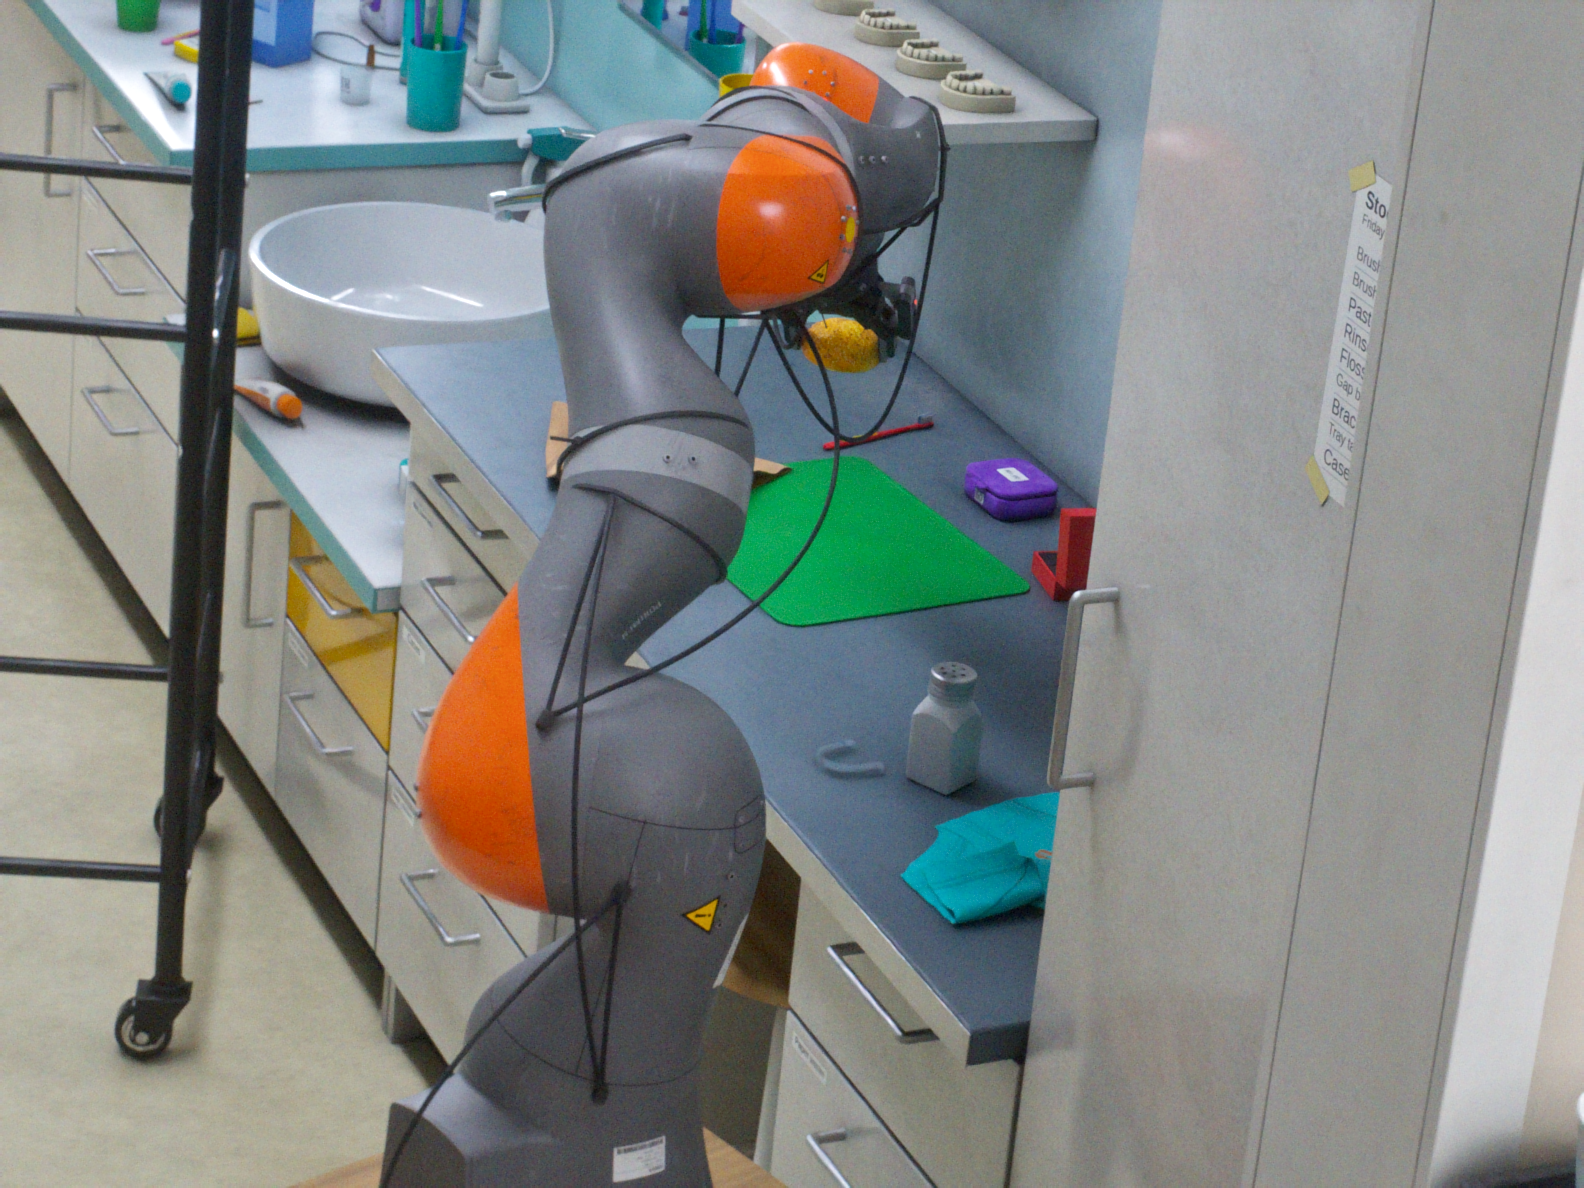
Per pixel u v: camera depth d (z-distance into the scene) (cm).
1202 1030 283.2
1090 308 401.0
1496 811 217.1
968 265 423.6
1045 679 364.2
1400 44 254.0
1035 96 400.9
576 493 285.8
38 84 546.2
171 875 428.3
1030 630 373.6
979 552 388.1
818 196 293.6
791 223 292.3
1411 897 224.3
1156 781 286.9
